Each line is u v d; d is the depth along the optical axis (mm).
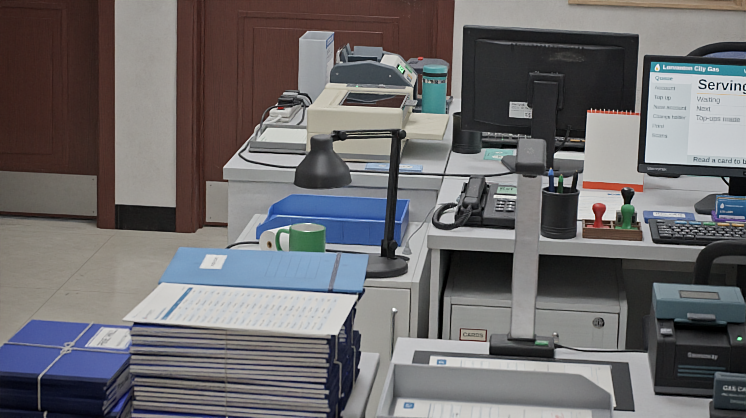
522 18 6834
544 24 6831
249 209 4590
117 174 7115
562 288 4108
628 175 4427
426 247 4276
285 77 7073
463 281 4142
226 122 7140
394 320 3960
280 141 4812
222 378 2638
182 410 2655
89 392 2649
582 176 4586
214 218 7228
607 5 6794
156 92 7029
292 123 5195
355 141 4652
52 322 2929
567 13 6814
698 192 4439
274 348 2615
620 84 4558
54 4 7098
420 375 2836
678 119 4240
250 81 7095
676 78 4230
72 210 7276
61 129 7209
